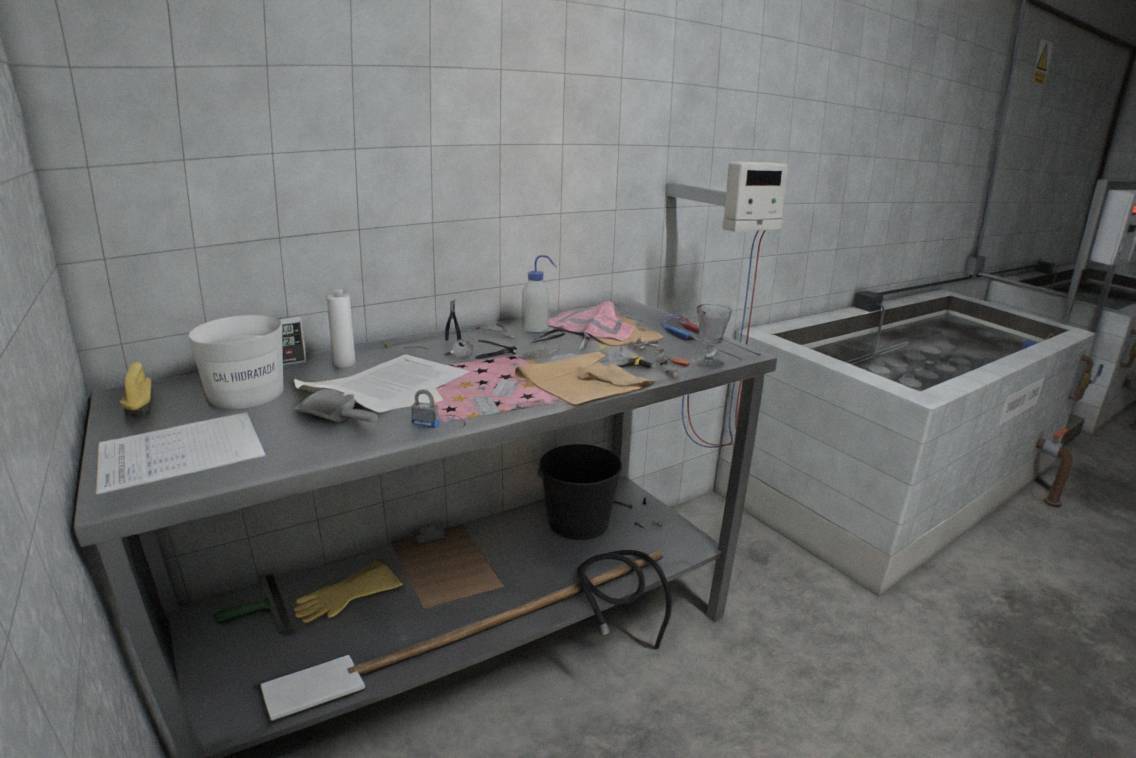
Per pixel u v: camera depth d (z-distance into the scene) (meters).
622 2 1.797
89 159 1.227
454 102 1.641
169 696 1.103
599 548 1.978
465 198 1.753
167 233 1.367
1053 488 2.689
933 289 3.368
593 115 1.879
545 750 1.591
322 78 1.441
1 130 0.957
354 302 1.680
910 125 2.776
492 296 1.904
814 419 2.286
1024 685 1.754
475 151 1.721
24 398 0.824
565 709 1.721
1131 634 1.935
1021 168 3.581
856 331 2.857
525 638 1.616
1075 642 1.909
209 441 1.183
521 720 1.680
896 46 2.546
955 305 3.282
